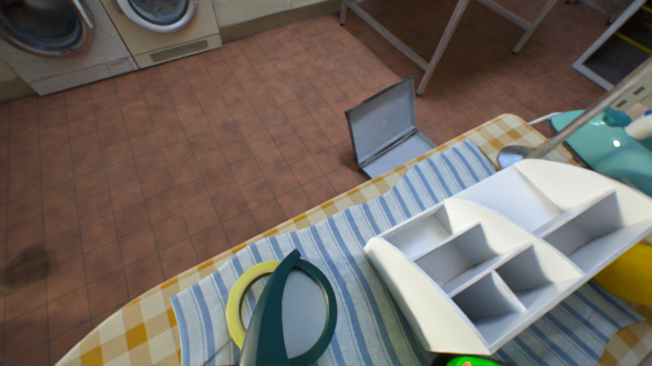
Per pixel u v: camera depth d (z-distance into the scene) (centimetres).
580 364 32.9
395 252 30.5
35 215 132.3
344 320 34.7
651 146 44.4
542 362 33.0
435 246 32.3
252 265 37.8
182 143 158.1
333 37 219.0
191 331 33.4
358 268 38.1
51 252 123.3
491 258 34.2
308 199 141.7
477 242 36.0
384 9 244.4
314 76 193.1
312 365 32.1
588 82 199.6
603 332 34.8
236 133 163.4
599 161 48.8
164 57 191.0
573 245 36.3
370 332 34.1
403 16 239.3
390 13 241.2
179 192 141.4
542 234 29.4
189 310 34.6
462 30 230.6
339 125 169.5
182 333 33.3
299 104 178.0
